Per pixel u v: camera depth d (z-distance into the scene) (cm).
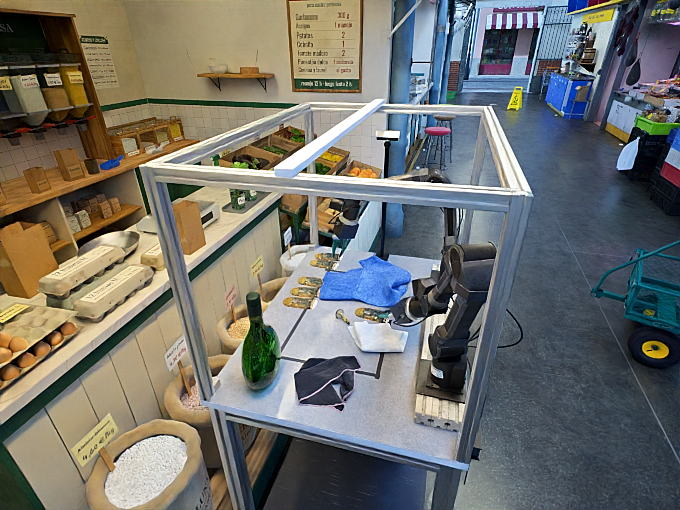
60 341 121.7
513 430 198.3
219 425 110.4
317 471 156.1
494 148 89.8
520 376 229.9
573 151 692.1
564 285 314.8
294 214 266.3
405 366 113.9
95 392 135.9
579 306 289.9
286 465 158.5
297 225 269.8
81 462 118.3
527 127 889.7
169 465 129.9
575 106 965.4
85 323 133.5
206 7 348.8
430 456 89.7
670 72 862.4
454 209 130.6
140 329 152.4
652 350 234.3
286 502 145.9
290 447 165.4
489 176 571.7
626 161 538.6
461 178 565.1
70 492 131.7
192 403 164.3
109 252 148.7
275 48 347.9
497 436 195.4
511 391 220.2
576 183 538.1
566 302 294.4
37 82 275.3
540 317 278.7
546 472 179.3
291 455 162.2
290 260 255.7
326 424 96.9
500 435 195.8
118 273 148.6
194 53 371.6
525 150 704.0
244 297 231.7
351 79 340.7
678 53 844.5
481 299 79.4
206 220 199.8
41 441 119.1
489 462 183.5
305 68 347.6
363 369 113.0
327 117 362.8
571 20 1323.9
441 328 93.0
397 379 109.5
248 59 359.4
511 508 165.7
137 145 356.7
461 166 619.7
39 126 285.9
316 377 108.3
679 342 222.7
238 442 116.7
